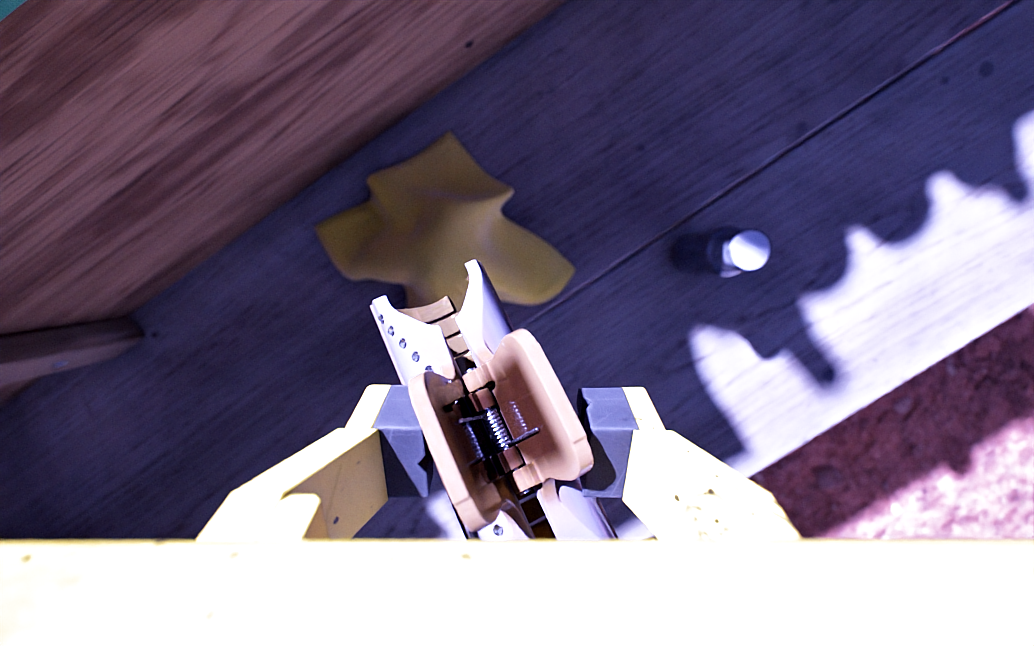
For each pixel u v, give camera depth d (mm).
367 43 249
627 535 412
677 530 79
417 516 408
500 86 360
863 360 392
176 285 380
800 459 1228
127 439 397
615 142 367
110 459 399
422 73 315
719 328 388
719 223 376
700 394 395
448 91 361
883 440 1222
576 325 386
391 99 322
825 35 357
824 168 371
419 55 292
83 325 340
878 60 360
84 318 337
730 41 357
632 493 88
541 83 360
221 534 60
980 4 355
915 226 377
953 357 1192
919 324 388
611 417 88
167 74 188
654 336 388
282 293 381
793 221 376
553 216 374
